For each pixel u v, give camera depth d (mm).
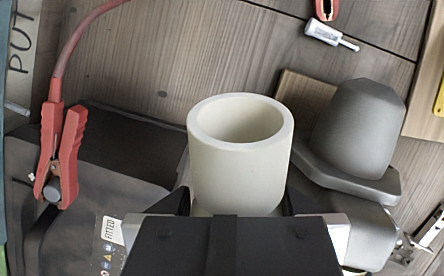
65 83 427
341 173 292
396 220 462
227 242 120
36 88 386
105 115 393
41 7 338
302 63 392
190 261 114
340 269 106
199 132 149
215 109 176
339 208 256
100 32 398
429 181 434
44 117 242
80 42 405
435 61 363
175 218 138
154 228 132
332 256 112
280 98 391
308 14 370
